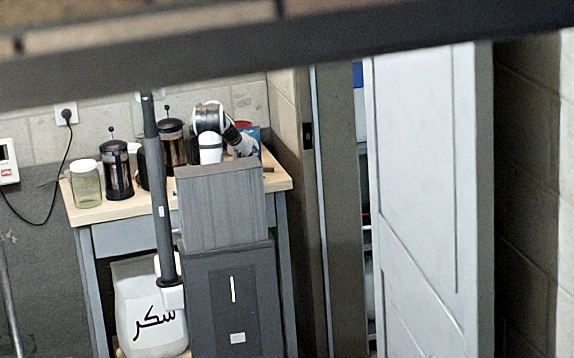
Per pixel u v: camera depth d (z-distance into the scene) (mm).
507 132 2443
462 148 2344
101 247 4118
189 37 993
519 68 2332
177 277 3618
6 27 956
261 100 4577
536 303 2444
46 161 4418
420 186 2728
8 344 4634
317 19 1020
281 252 4340
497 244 2598
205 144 3628
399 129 2849
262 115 4600
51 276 4586
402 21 1043
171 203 4122
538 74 2253
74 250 4575
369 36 1039
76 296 4646
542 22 1083
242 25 1003
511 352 2621
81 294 4649
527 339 2527
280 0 1015
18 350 4571
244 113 4576
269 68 1026
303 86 4087
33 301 4601
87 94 988
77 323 4688
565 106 2167
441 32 1057
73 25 971
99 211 4064
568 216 2230
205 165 3513
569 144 2177
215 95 4518
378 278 3299
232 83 4523
